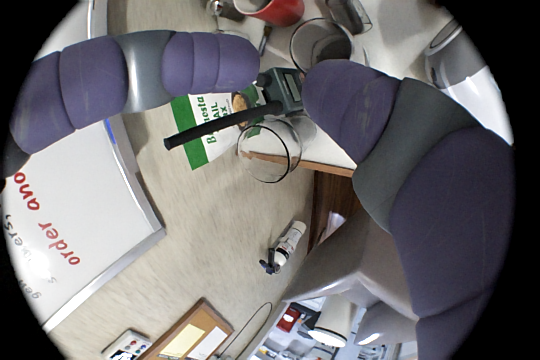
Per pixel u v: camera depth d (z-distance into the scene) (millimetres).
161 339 322
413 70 150
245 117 145
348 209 1152
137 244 261
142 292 286
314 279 678
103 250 205
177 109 219
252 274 704
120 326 231
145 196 260
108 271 208
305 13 190
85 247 177
